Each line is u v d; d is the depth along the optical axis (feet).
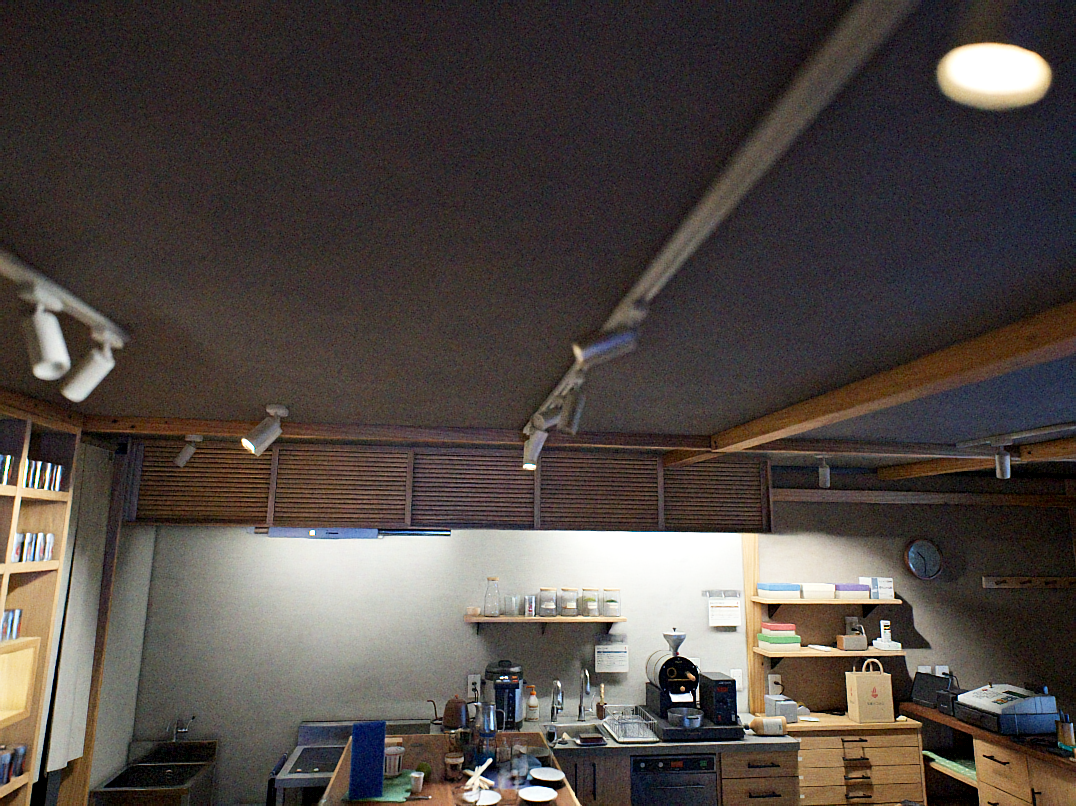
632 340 4.486
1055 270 4.054
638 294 4.362
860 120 2.637
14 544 8.146
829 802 12.677
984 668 14.536
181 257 4.031
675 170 3.011
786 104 2.468
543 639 13.473
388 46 2.272
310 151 2.900
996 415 8.643
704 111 2.594
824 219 3.451
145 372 6.930
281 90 2.504
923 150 2.833
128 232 3.705
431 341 5.697
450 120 2.671
